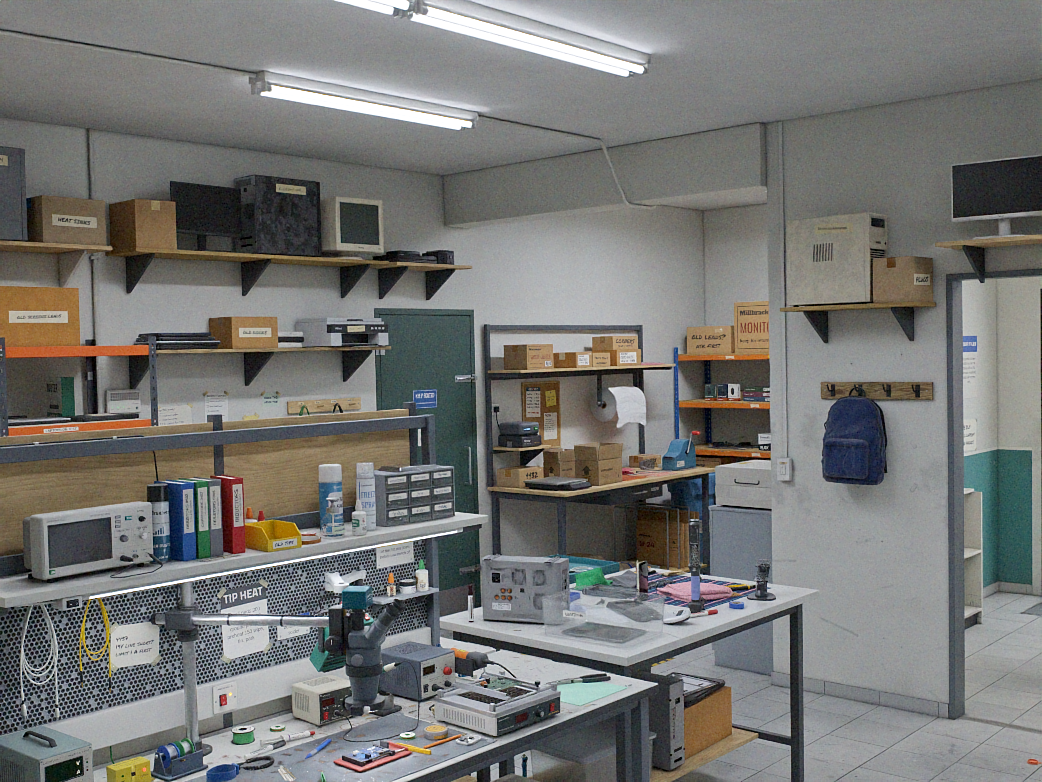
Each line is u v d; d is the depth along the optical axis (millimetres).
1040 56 4710
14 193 5248
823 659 5951
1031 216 5166
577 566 5428
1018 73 5007
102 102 5186
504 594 4257
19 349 4888
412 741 3028
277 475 3296
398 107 5284
